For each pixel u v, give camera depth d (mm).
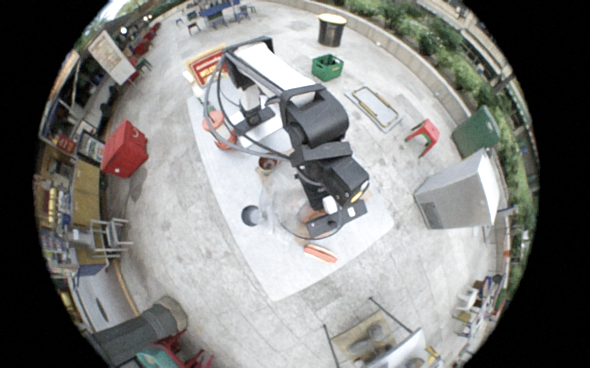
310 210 488
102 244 972
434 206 1094
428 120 1150
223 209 589
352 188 186
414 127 1433
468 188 603
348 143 205
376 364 331
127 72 1304
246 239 558
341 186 207
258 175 617
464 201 665
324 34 1758
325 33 1729
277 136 659
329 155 195
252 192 602
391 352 352
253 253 544
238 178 619
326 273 515
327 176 219
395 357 325
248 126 657
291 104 177
